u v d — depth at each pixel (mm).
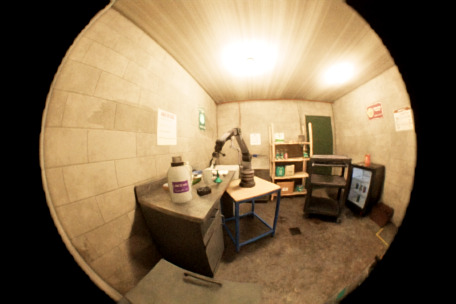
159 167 923
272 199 2181
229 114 2715
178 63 1094
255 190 1092
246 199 942
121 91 477
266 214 1698
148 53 604
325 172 2204
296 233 1070
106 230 276
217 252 721
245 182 1203
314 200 1508
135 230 512
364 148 1060
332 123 2094
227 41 827
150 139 824
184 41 746
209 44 856
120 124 520
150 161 817
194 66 1229
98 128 349
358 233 450
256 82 1743
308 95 1980
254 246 1010
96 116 322
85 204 198
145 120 756
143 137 745
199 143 1809
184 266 598
